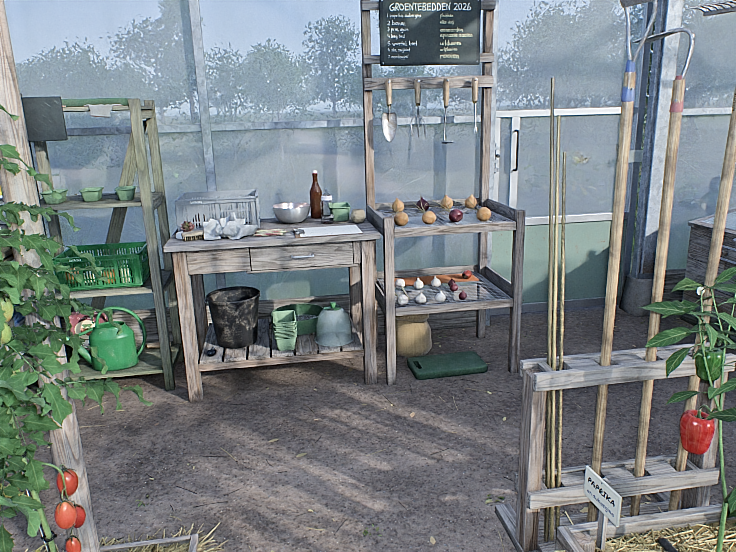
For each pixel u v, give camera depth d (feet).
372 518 6.767
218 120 54.679
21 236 3.962
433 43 10.161
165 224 10.476
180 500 7.179
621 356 5.871
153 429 8.817
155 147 10.120
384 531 6.555
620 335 11.831
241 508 7.006
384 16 9.920
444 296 9.838
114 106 8.774
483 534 6.467
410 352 10.996
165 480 7.578
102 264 9.546
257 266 9.228
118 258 9.563
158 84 53.823
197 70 10.349
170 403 9.588
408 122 11.232
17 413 4.007
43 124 4.994
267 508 6.993
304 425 8.803
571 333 12.009
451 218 9.597
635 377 5.646
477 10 10.139
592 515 6.175
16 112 4.760
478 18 10.176
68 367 3.835
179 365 11.027
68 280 9.525
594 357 5.868
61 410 3.657
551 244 5.554
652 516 5.330
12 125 4.747
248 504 7.074
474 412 9.039
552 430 5.898
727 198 5.318
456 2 10.049
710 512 5.366
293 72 53.117
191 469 7.796
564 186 5.477
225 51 54.838
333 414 9.093
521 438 5.925
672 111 5.022
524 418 5.815
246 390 9.960
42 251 3.845
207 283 16.118
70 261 9.454
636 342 11.469
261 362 9.637
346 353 9.838
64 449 5.493
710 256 5.517
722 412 4.347
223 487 7.403
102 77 48.294
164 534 6.387
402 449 8.118
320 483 7.430
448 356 10.775
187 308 9.194
